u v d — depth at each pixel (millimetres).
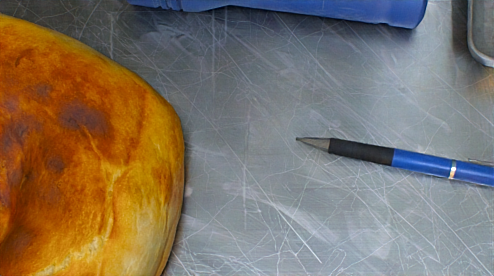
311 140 398
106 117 372
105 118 372
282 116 411
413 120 408
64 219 349
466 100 410
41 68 386
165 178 370
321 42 426
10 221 379
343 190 396
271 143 407
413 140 404
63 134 370
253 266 385
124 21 435
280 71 421
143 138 374
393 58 421
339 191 396
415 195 394
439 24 427
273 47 426
